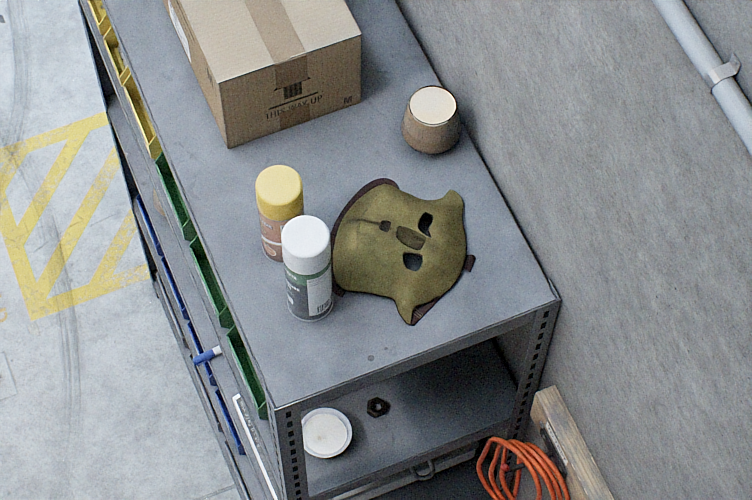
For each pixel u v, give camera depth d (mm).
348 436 2464
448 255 2149
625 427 2072
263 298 2155
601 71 1707
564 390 2300
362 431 2510
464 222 2214
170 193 2718
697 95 1483
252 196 2239
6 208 4337
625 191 1767
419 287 2130
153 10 2414
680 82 1511
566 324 2174
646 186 1698
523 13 1887
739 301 1556
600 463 2247
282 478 2335
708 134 1490
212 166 2266
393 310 2144
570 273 2075
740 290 1544
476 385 2549
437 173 2256
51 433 3988
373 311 2143
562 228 2041
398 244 2144
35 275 4227
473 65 2166
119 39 2390
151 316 4161
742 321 1566
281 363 2104
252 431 2930
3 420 4006
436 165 2263
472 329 2128
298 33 2166
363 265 2139
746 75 1364
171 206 2672
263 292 2160
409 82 2338
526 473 2717
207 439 3979
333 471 2474
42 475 3927
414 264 2180
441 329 2128
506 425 2538
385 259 2137
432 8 2260
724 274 1571
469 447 2858
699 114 1494
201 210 2228
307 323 2135
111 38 2873
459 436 2503
